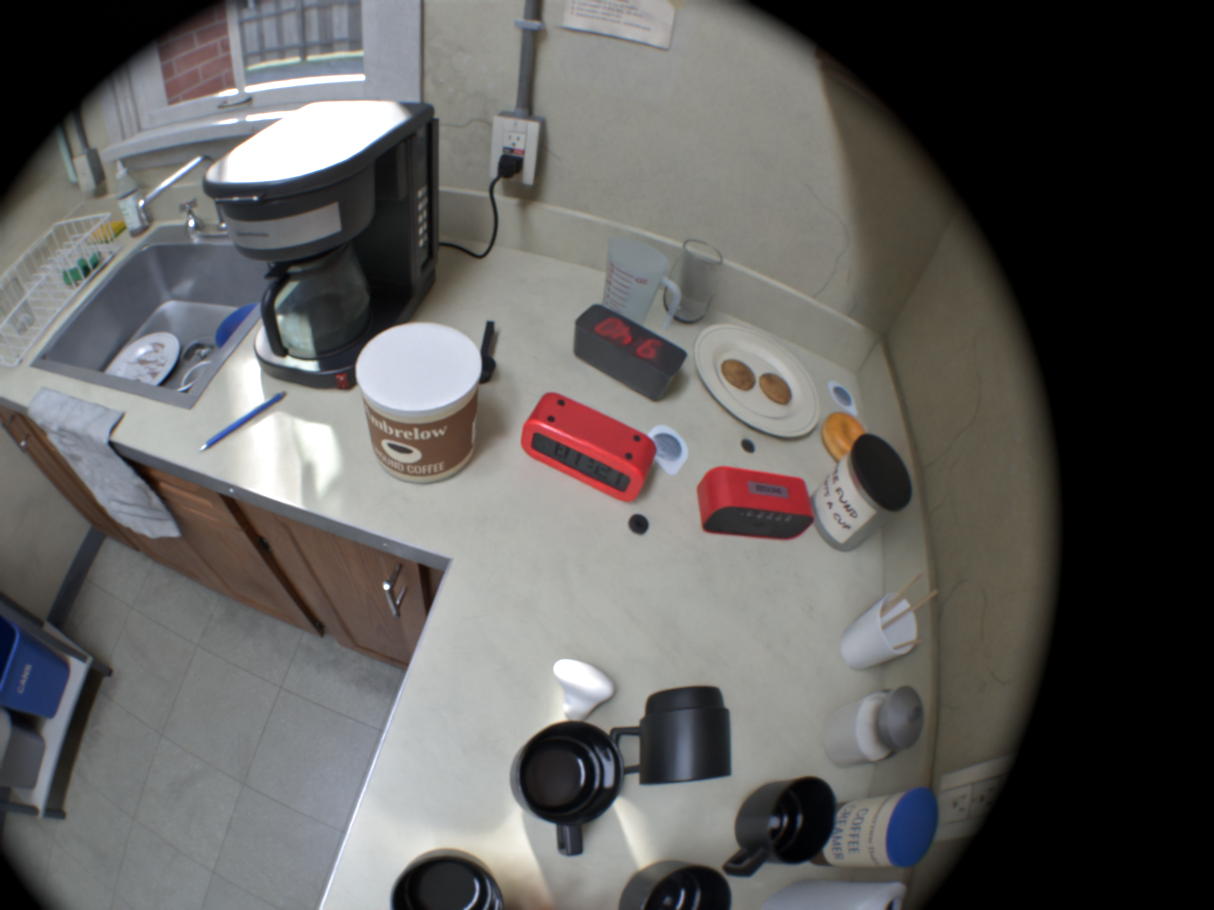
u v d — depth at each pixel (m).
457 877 0.415
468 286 0.794
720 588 0.571
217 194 0.415
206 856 1.106
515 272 0.819
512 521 0.600
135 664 1.349
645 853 0.434
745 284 0.742
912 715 0.361
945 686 0.398
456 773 0.471
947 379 0.497
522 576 0.569
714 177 0.617
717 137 0.555
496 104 0.626
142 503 0.809
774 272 0.714
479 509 0.605
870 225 0.544
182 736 1.267
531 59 0.525
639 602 0.560
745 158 0.565
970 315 0.426
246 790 1.218
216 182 0.408
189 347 0.974
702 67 0.461
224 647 1.405
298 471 0.619
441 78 0.599
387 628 1.015
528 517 0.603
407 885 0.392
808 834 0.390
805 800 0.417
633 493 0.590
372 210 0.524
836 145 0.465
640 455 0.568
